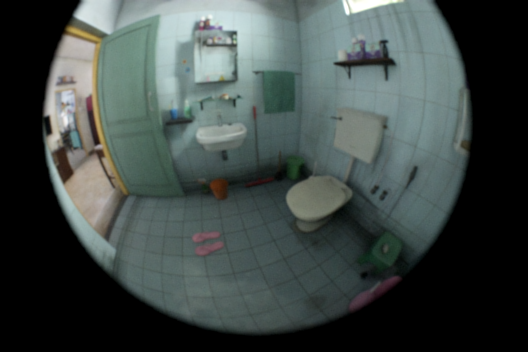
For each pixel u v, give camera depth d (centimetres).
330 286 23.3
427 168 24.6
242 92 129.0
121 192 92.3
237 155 144.3
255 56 123.7
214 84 117.6
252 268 51.0
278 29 123.2
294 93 139.5
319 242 66.8
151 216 80.2
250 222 96.6
